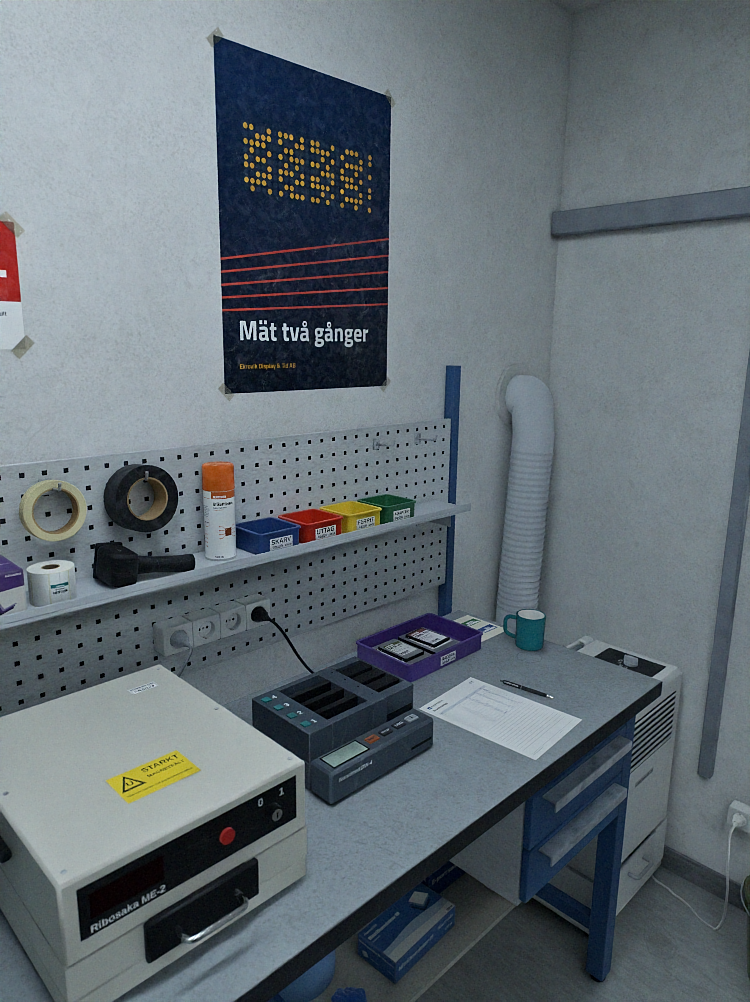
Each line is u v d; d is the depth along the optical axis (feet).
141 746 3.523
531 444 7.226
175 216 4.556
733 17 6.170
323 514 5.482
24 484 4.057
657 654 7.504
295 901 3.450
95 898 2.725
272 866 3.380
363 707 4.491
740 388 6.552
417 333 6.326
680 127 6.606
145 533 4.641
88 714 3.814
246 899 3.128
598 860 6.154
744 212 6.176
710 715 7.088
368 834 3.924
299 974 3.186
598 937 6.268
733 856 7.223
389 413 6.239
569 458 7.925
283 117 4.995
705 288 6.648
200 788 3.202
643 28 6.717
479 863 5.224
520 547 7.415
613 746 5.492
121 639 4.642
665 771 7.271
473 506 7.340
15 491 4.029
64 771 3.313
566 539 8.099
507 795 4.280
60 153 4.016
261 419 5.285
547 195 7.377
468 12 6.129
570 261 7.583
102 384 4.398
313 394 5.598
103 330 4.348
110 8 4.079
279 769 3.351
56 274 4.105
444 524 6.326
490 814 4.153
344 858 3.740
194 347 4.801
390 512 5.700
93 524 4.383
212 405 4.971
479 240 6.723
